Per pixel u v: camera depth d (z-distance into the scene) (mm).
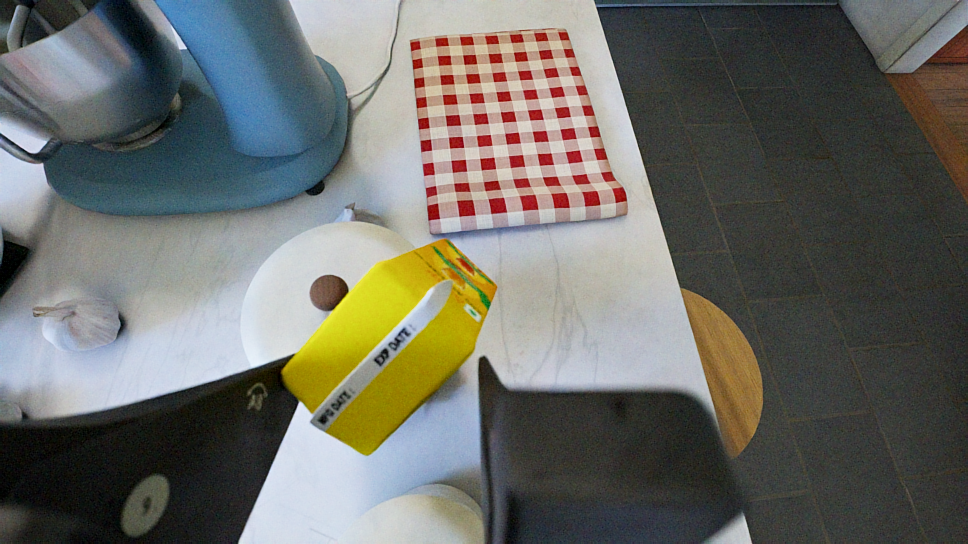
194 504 97
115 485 76
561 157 508
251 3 336
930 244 1554
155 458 85
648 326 432
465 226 454
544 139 518
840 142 1740
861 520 1173
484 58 571
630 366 414
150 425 84
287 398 138
